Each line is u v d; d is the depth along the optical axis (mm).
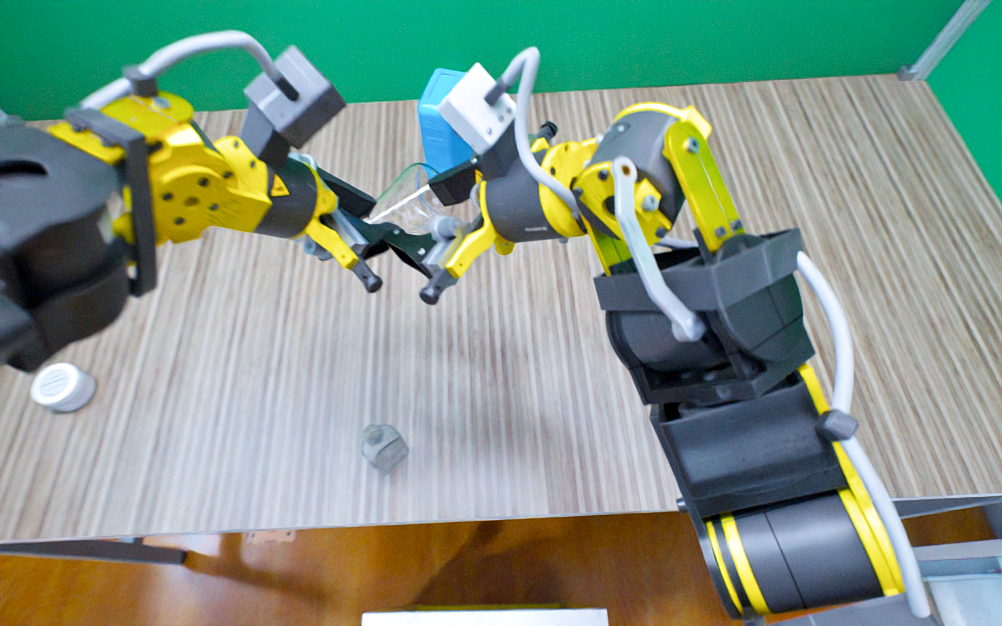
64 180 218
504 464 609
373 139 846
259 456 622
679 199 268
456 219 338
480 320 693
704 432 266
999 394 627
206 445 630
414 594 1227
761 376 247
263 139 315
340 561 1264
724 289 238
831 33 805
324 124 323
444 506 590
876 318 677
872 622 232
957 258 713
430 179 442
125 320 710
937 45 816
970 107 789
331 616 1212
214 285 731
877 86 864
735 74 864
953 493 579
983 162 773
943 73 831
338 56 805
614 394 642
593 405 637
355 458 617
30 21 738
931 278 700
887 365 648
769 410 254
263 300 718
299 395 654
